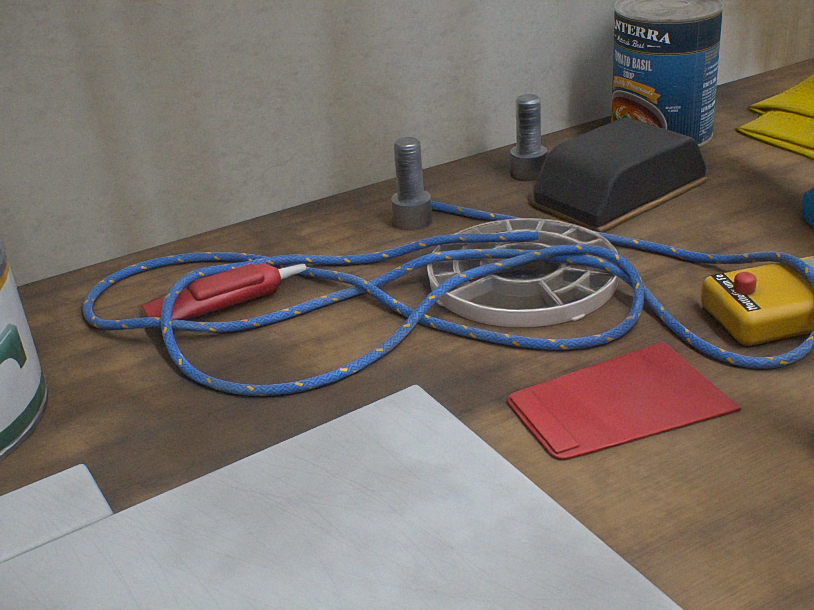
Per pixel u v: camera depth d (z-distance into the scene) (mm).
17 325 566
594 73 906
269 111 771
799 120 868
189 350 642
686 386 569
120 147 727
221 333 657
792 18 996
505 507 487
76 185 723
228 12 723
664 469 514
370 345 632
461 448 528
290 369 616
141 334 663
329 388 596
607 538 476
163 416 584
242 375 614
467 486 502
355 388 594
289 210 808
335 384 599
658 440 534
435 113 844
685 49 807
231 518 494
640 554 466
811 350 577
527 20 848
